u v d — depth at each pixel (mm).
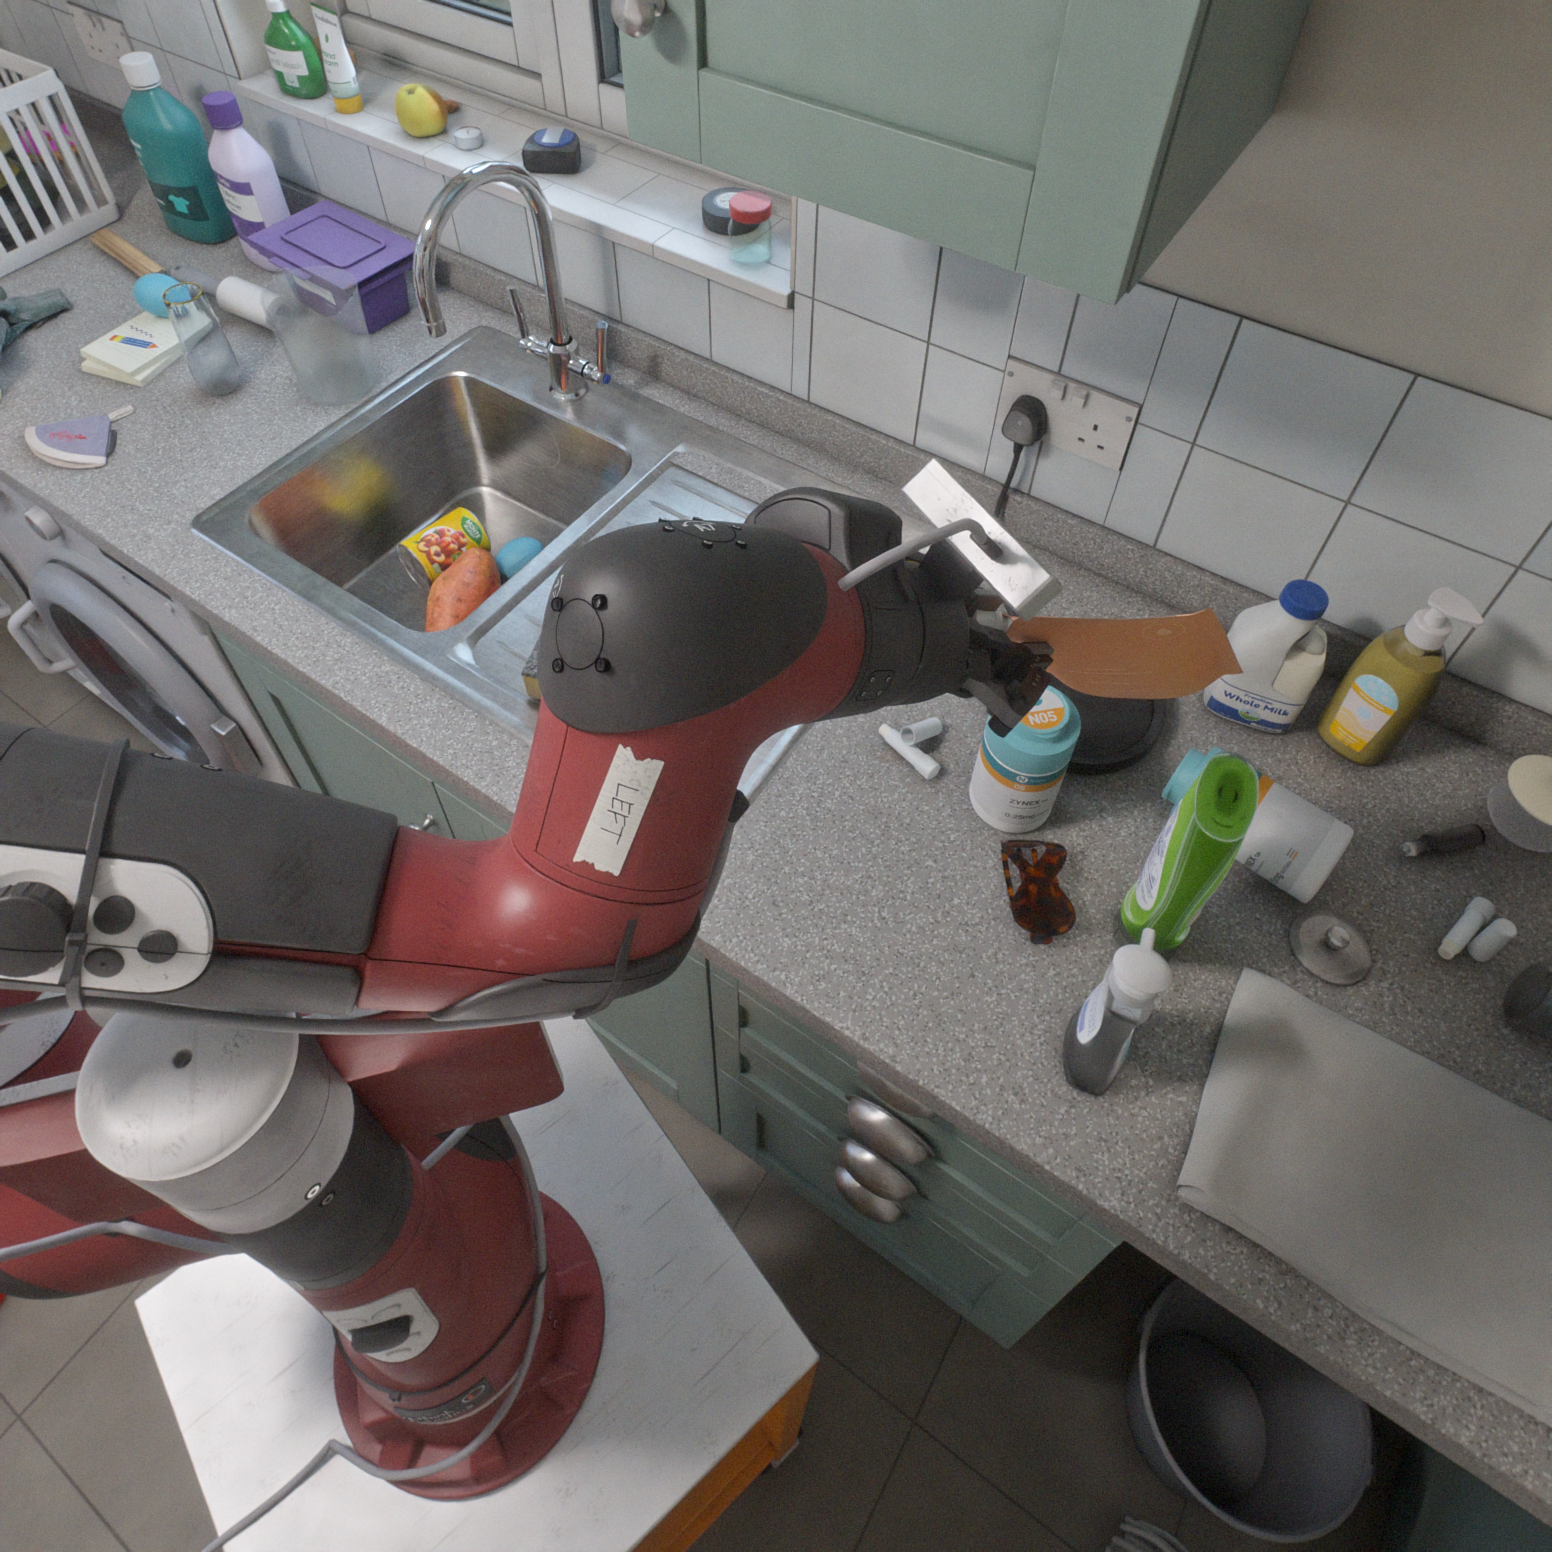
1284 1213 826
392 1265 587
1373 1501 1415
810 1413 1471
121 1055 432
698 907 455
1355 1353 773
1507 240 852
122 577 1463
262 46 1673
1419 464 996
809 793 1077
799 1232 1615
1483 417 939
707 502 1362
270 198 1615
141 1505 1399
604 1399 847
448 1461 778
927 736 1100
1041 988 948
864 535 499
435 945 412
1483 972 962
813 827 1052
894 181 738
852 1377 1498
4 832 370
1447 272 890
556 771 419
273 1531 793
